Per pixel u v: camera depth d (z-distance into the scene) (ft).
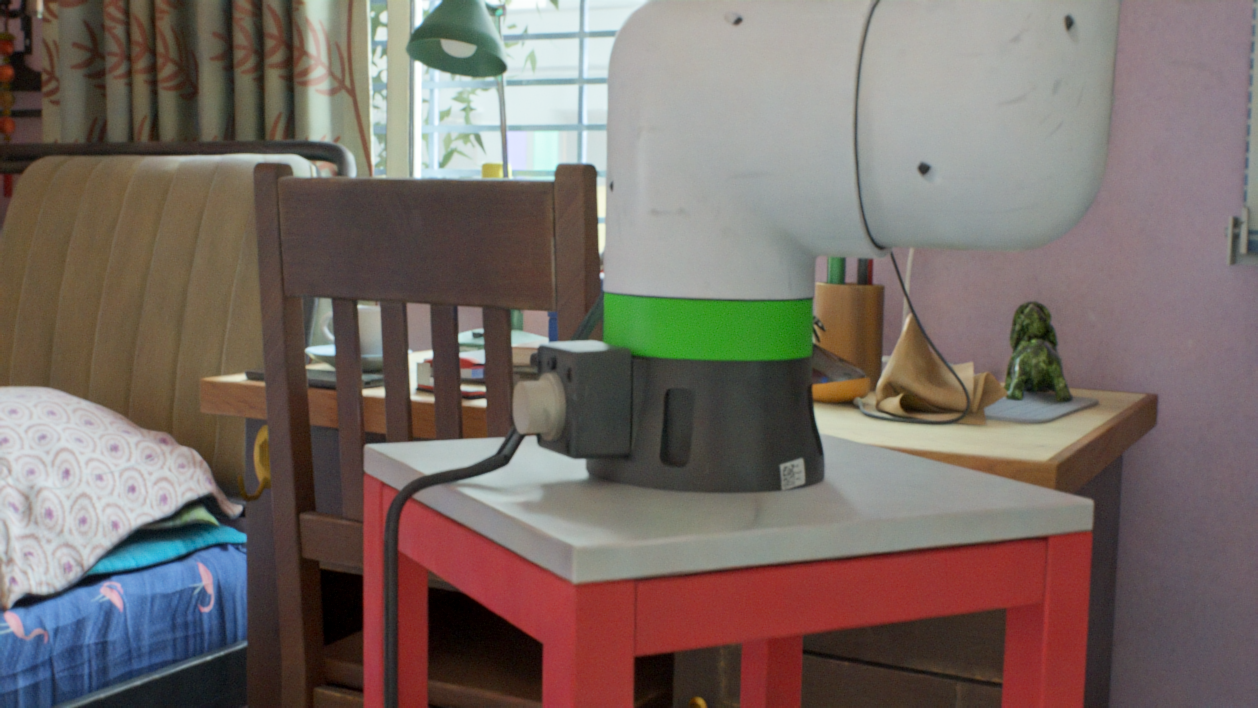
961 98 2.669
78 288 7.233
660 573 2.505
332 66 7.604
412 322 7.825
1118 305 6.115
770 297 2.946
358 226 4.769
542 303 4.493
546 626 2.532
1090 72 2.678
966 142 2.674
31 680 5.431
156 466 6.261
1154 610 6.144
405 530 3.185
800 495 2.920
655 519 2.659
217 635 6.309
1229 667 6.018
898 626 4.418
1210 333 5.951
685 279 2.924
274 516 5.139
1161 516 6.100
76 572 5.733
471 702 5.007
